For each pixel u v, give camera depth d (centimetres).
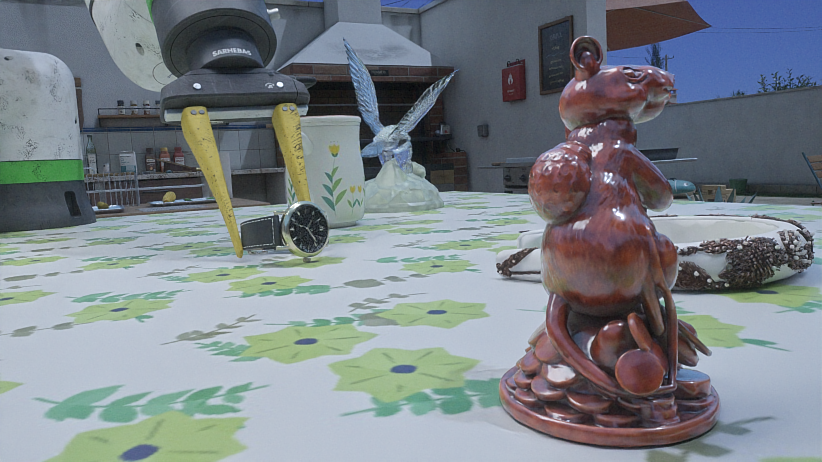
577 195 15.7
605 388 15.1
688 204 75.2
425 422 16.6
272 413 17.7
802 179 1071.6
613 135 16.7
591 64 16.9
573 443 15.0
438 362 21.4
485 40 457.4
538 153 414.5
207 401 18.9
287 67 443.3
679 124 1283.6
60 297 36.6
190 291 36.4
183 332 27.2
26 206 85.5
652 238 15.3
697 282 29.4
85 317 31.1
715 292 29.6
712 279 29.3
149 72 67.5
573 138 17.3
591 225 15.4
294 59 444.0
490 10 448.5
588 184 15.8
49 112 87.0
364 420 16.9
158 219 94.6
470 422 16.4
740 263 29.1
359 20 482.8
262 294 34.5
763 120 1123.8
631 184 16.2
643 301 15.5
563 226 16.0
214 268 44.5
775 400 16.9
